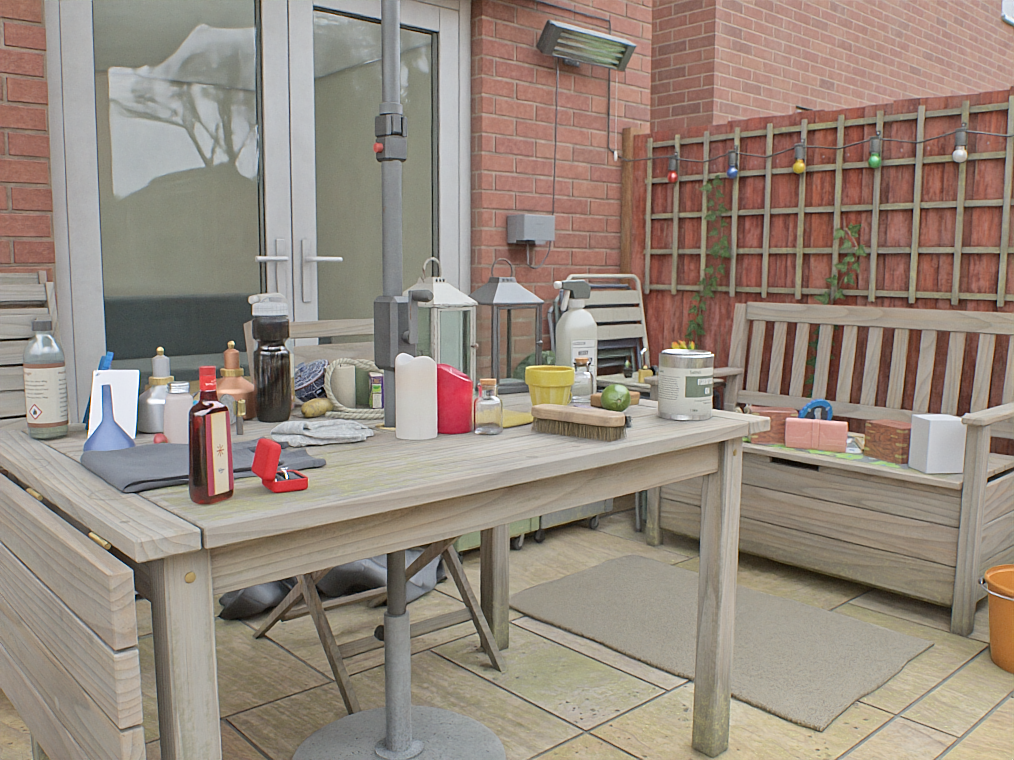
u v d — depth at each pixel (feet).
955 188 10.061
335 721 6.439
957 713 6.919
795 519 9.724
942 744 6.460
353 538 4.165
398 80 5.439
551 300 12.897
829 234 11.283
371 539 4.234
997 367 9.881
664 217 13.109
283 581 9.288
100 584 3.346
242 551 3.795
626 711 7.021
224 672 7.628
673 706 7.085
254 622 8.722
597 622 8.720
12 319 7.770
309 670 7.692
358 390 6.622
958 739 6.553
